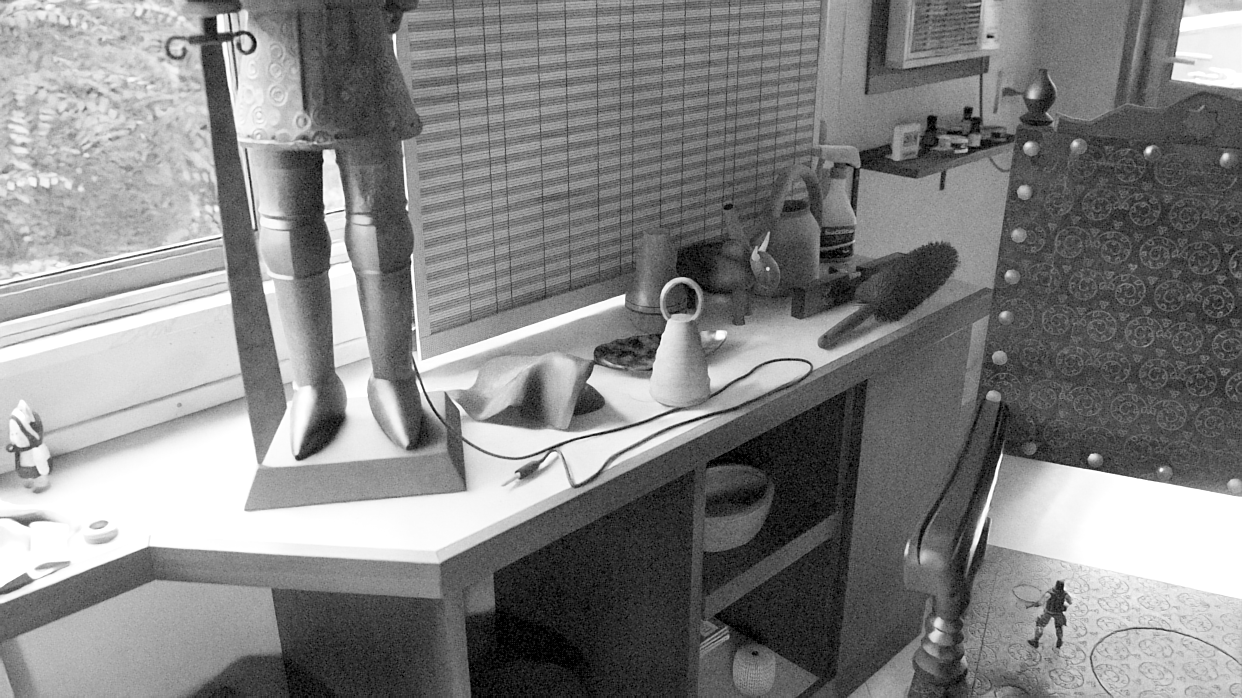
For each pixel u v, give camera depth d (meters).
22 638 1.280
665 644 1.550
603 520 1.578
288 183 1.078
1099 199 1.350
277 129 1.029
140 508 1.127
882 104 2.369
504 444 1.273
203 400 1.351
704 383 1.365
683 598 1.488
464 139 1.391
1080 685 1.278
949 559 1.156
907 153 2.256
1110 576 1.501
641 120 1.621
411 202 1.355
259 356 1.089
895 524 1.856
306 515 1.117
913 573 1.171
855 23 2.206
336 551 1.052
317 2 0.996
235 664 1.525
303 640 1.491
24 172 3.124
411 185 1.348
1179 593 1.459
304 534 1.082
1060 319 1.410
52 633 1.307
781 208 1.740
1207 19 4.142
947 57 2.402
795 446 1.743
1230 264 1.304
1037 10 2.806
